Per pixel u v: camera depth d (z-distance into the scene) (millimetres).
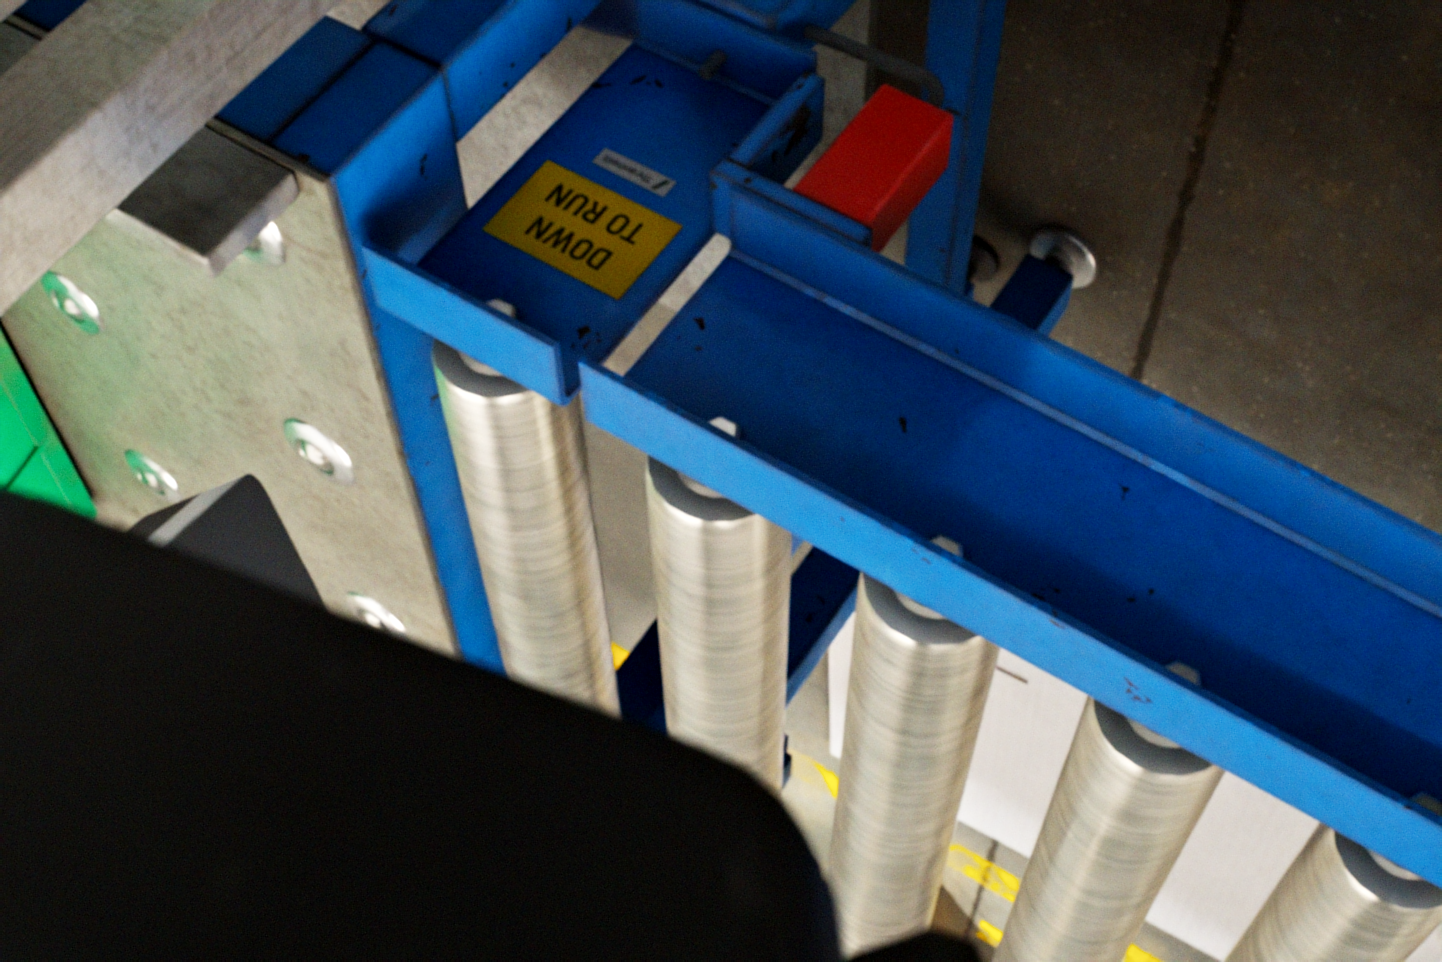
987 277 1424
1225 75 1148
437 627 850
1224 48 1132
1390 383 1261
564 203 663
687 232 655
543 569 727
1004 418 609
